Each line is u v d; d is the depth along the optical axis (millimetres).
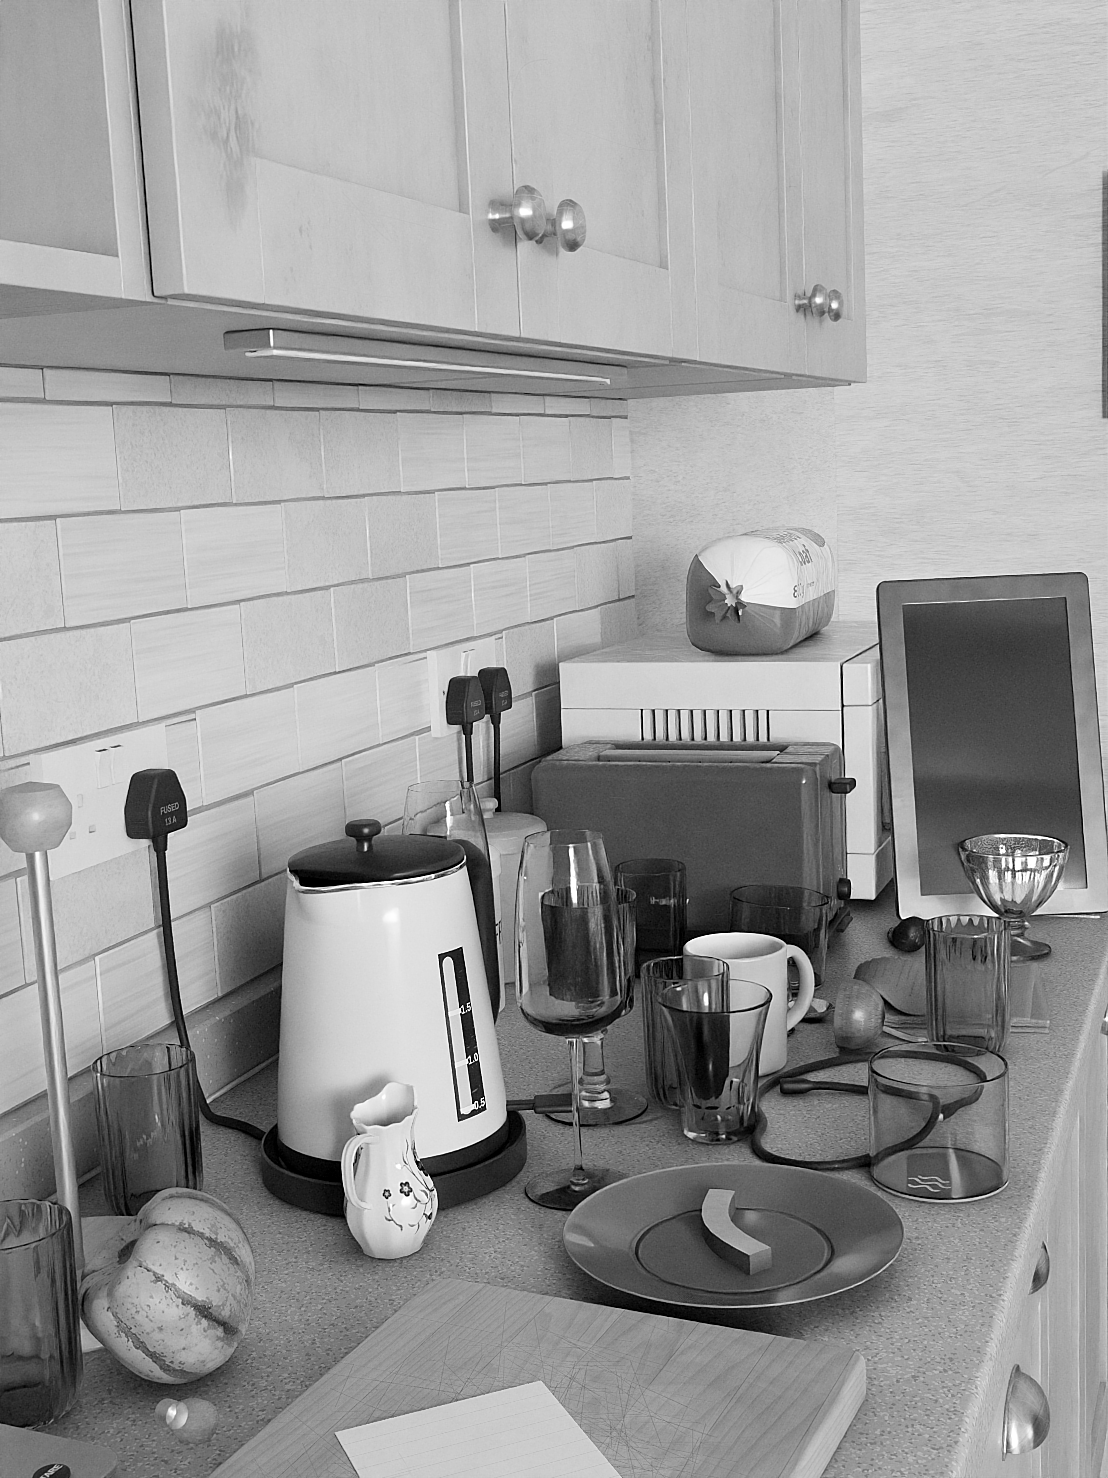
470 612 1861
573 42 1275
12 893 1182
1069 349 3290
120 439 1287
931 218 3342
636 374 1685
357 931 1134
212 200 826
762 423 2968
